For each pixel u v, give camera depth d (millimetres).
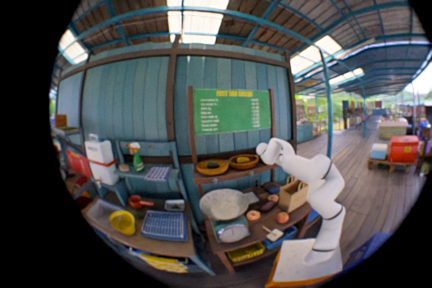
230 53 1110
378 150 1286
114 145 607
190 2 942
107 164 361
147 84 817
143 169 563
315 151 3562
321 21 1294
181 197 808
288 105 1422
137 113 764
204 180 610
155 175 550
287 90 1433
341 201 998
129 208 351
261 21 1246
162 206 569
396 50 843
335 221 168
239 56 1147
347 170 1789
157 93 863
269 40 1921
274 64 1331
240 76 1188
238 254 420
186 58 977
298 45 2045
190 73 990
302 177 330
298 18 1333
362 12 643
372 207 457
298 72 3411
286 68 1455
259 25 1396
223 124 926
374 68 2533
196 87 1008
